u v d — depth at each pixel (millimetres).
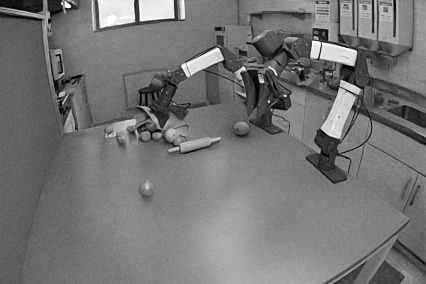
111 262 556
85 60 3270
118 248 603
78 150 1129
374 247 547
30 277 459
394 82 1775
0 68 572
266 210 736
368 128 1526
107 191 836
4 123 595
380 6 1416
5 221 482
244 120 1382
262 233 652
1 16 535
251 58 3240
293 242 611
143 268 548
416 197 1205
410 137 1212
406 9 1315
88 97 3507
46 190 825
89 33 3132
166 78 1087
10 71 656
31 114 859
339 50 701
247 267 551
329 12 2229
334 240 598
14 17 649
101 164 1006
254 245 614
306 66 2390
